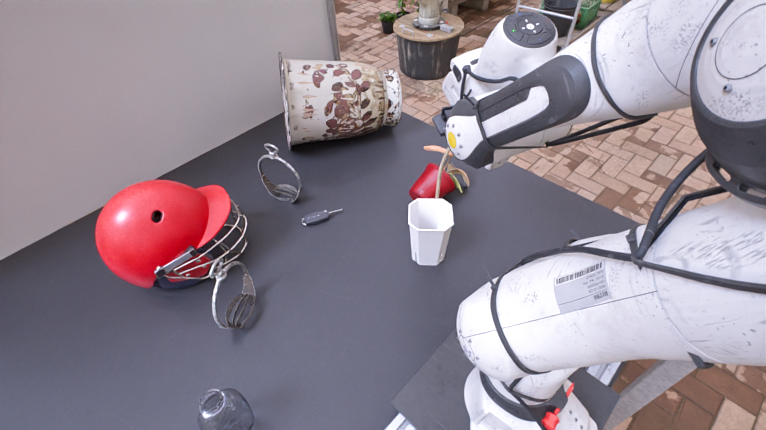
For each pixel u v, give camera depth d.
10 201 1.004
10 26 0.849
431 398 0.715
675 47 0.286
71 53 0.946
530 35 0.506
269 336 0.864
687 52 0.281
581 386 0.717
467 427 0.680
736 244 0.225
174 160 1.268
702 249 0.243
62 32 0.915
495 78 0.566
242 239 1.060
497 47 0.530
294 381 0.794
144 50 1.054
